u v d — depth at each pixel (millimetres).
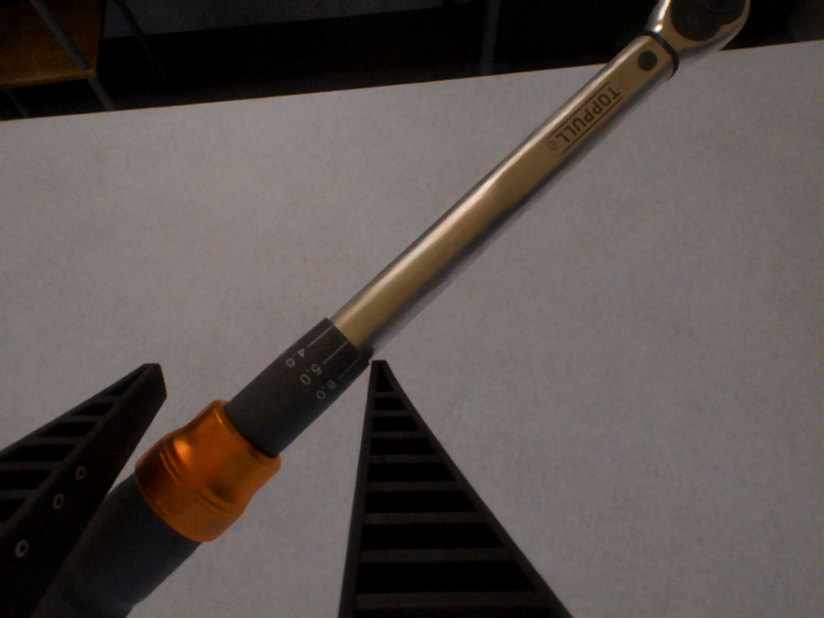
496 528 94
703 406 361
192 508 130
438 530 96
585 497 334
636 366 375
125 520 129
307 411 141
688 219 436
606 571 314
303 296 408
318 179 464
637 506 331
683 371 373
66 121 504
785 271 410
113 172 472
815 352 378
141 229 441
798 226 430
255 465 135
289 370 140
